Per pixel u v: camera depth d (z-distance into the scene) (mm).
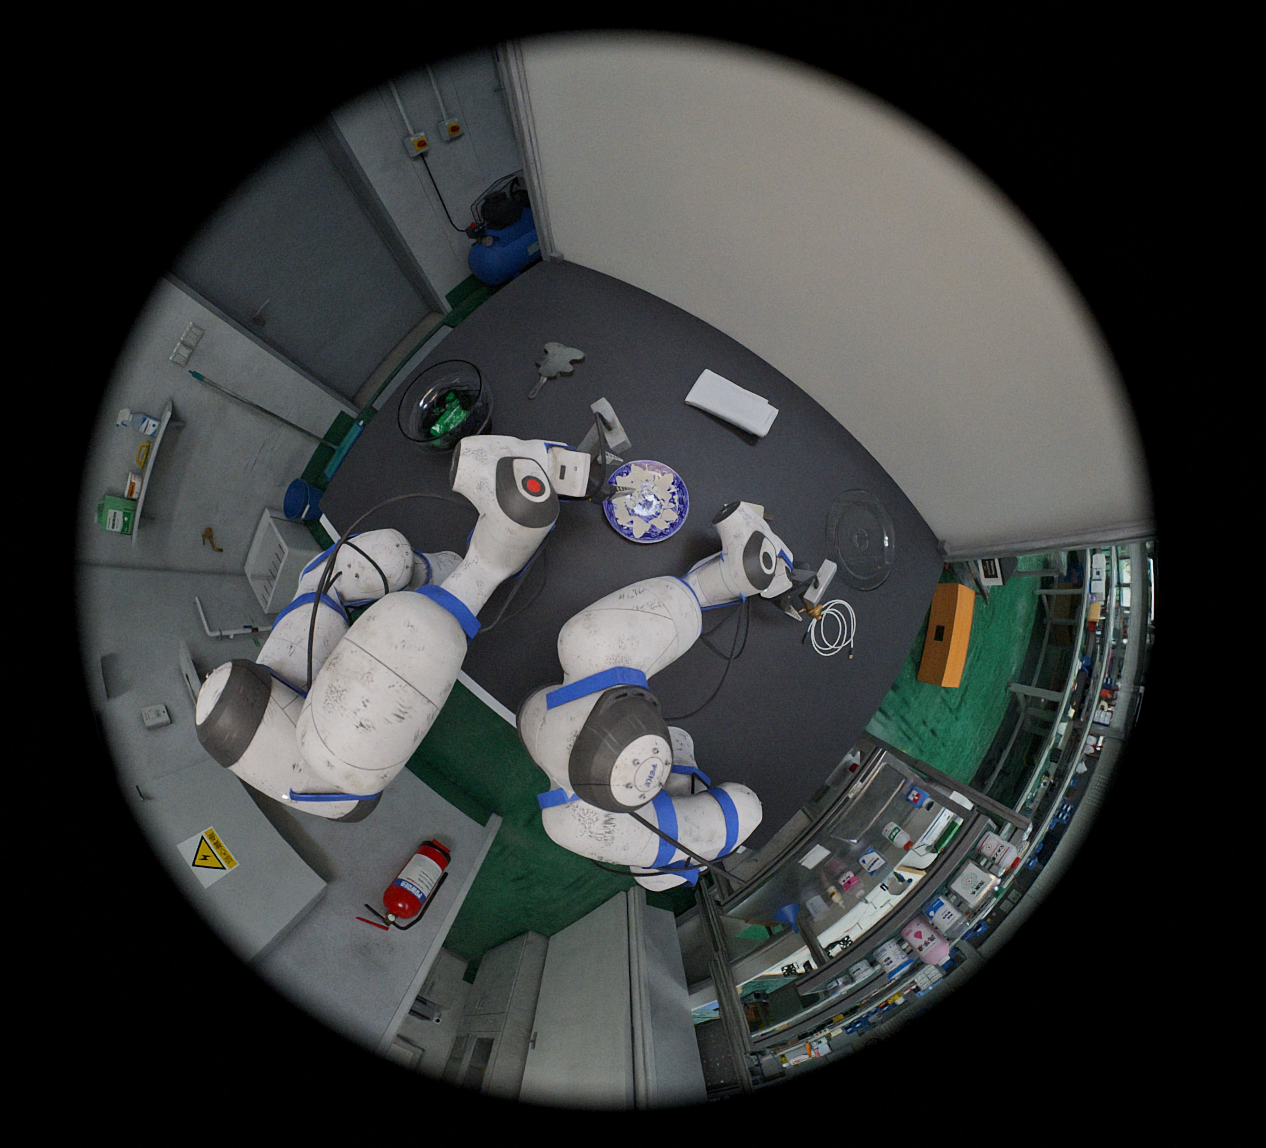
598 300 786
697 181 333
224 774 340
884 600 741
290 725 148
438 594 300
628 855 262
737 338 766
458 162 588
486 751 1426
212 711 86
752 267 504
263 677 144
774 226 361
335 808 161
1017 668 1425
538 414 764
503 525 357
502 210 906
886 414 602
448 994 758
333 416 1342
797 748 721
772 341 690
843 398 681
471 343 779
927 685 1435
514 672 733
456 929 1322
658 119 187
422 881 648
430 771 1370
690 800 377
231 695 105
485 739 1430
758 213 349
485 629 322
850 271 348
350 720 152
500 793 1413
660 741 243
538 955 1119
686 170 313
